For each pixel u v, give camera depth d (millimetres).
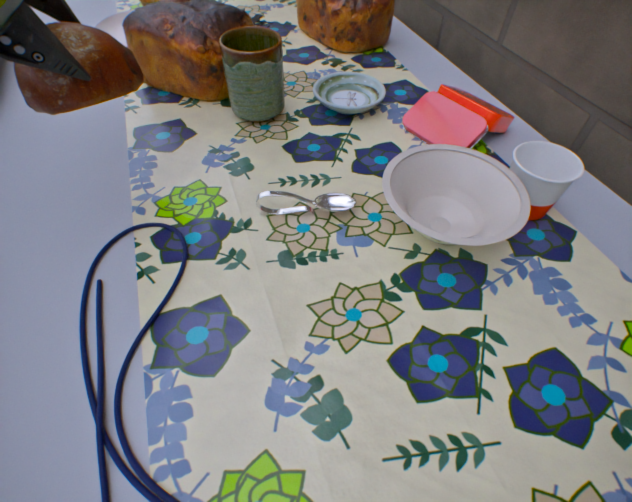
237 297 330
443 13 664
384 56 625
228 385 282
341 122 502
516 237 376
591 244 371
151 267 350
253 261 355
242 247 366
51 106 319
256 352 299
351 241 372
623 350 302
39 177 429
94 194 413
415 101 537
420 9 720
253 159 451
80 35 320
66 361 294
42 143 469
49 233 377
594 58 448
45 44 276
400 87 561
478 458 252
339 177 432
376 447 256
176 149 463
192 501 236
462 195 387
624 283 342
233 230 380
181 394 278
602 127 459
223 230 380
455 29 647
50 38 278
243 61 428
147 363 292
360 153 460
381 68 598
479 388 282
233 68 439
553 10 480
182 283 339
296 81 570
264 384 283
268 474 246
